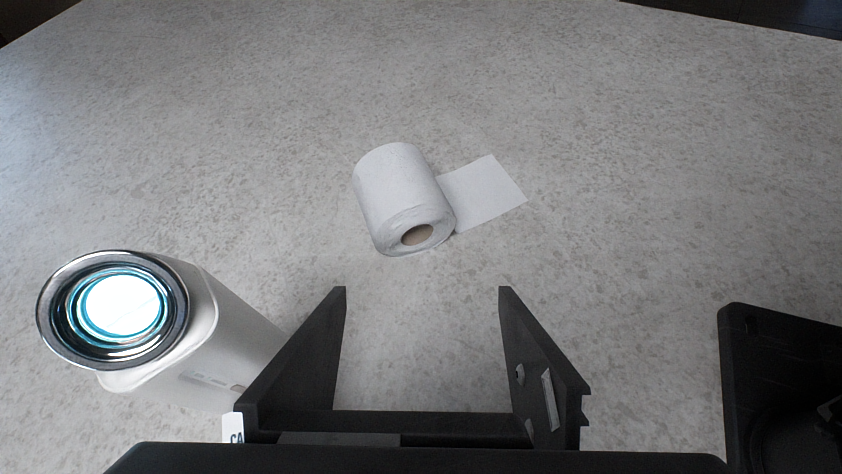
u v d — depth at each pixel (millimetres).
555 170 336
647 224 299
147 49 508
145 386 127
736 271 273
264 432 72
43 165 405
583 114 369
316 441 69
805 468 176
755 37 404
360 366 263
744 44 400
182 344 129
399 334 272
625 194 316
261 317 189
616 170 330
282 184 358
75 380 277
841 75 363
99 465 246
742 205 300
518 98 389
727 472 56
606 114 366
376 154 281
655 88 378
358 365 263
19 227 361
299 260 312
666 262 281
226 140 398
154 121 426
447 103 396
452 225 284
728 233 289
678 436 224
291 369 90
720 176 316
